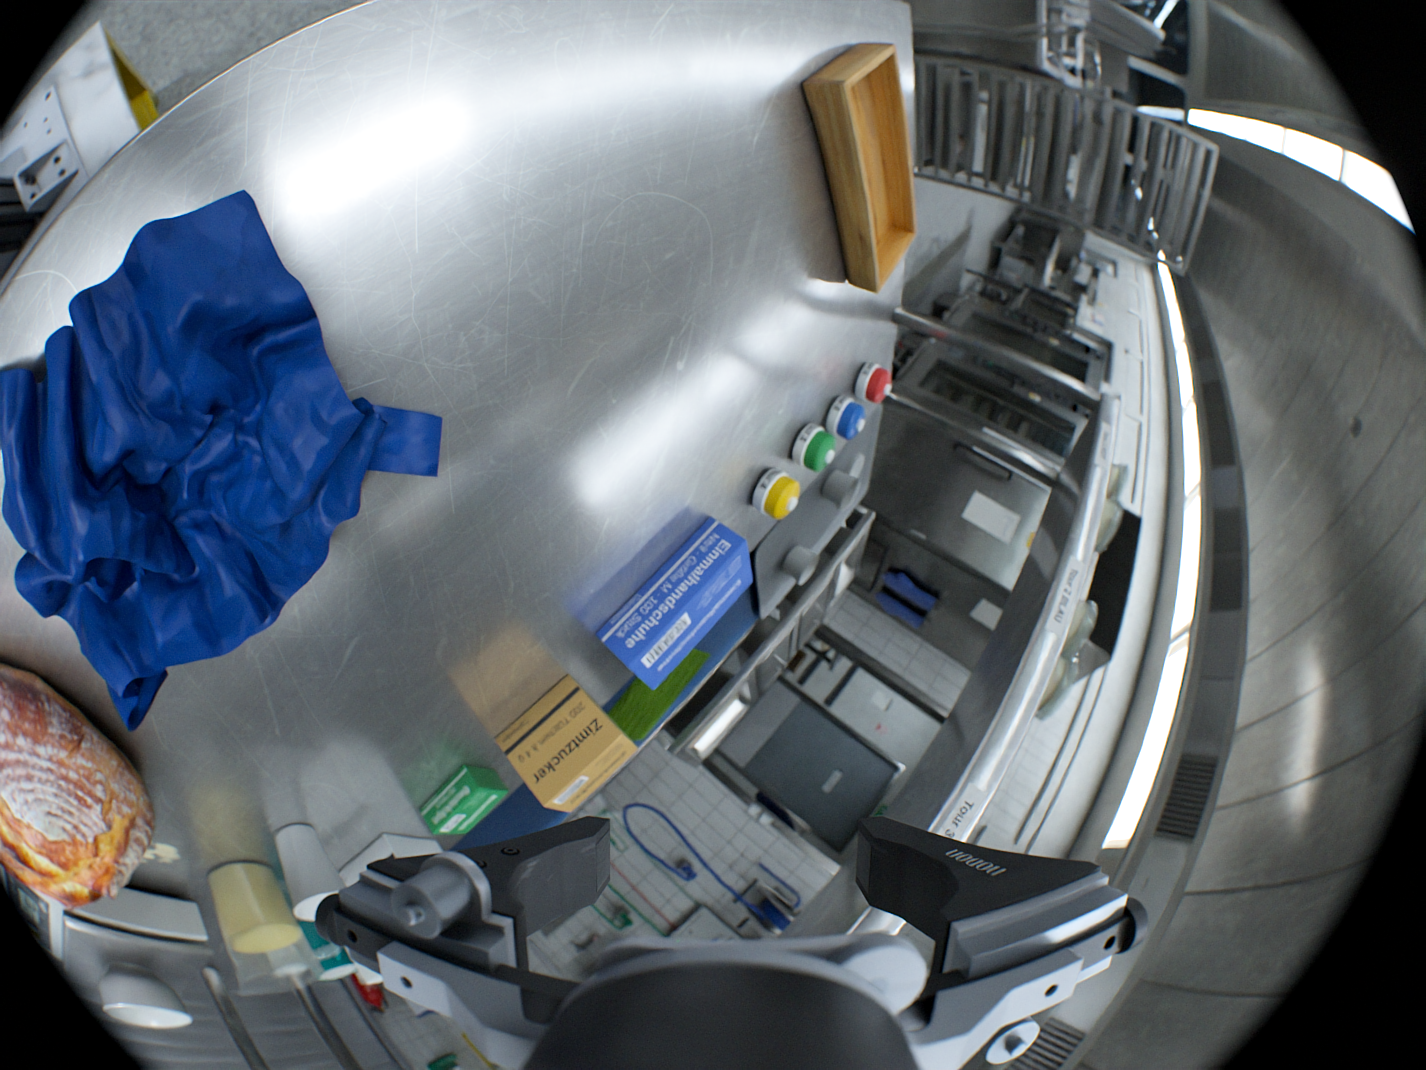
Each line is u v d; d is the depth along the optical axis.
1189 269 3.664
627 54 0.222
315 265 0.174
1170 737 1.369
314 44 0.101
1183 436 2.776
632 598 0.570
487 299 0.264
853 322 0.668
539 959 1.861
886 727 5.673
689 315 0.407
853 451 1.089
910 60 0.427
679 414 0.468
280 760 0.268
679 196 0.326
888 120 0.420
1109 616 1.644
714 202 0.354
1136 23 0.827
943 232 3.290
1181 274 0.929
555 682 0.538
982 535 2.082
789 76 0.322
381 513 0.276
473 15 0.146
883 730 5.658
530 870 0.096
